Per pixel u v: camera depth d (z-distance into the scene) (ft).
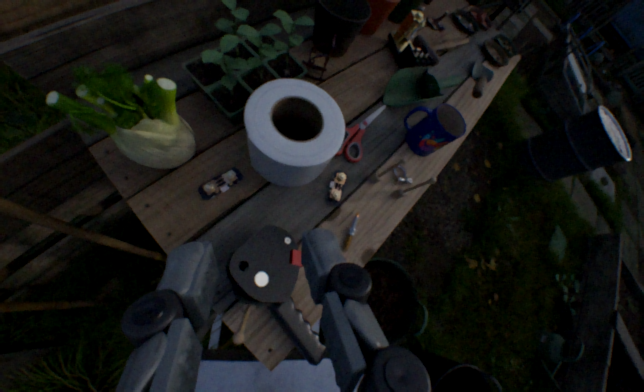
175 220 1.025
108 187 2.052
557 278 4.685
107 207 2.466
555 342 4.024
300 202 1.229
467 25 2.546
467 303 4.168
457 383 3.263
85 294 2.617
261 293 0.870
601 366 3.528
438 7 2.503
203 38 1.341
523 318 4.563
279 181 1.145
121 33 0.980
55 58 0.848
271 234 1.040
